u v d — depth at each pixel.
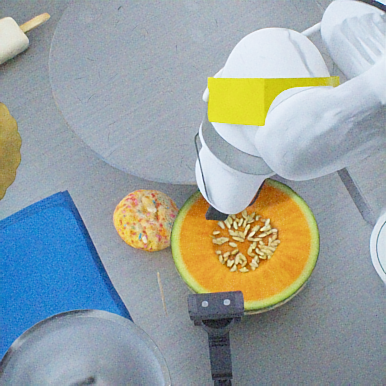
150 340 0.877
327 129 0.669
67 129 1.076
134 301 0.982
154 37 0.983
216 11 0.995
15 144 1.066
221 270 0.919
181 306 0.978
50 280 0.989
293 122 0.672
